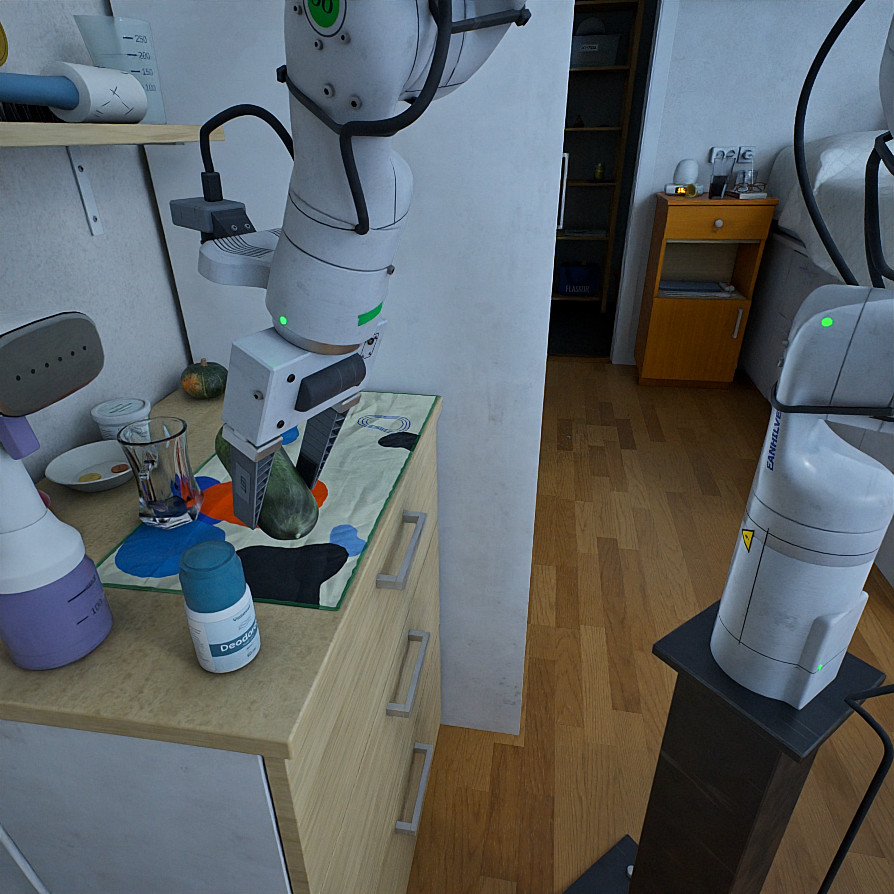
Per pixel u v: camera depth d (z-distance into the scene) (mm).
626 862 1112
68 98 601
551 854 1135
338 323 375
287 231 355
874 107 2736
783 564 462
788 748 477
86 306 821
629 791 1240
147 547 621
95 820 525
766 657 500
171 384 1016
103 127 602
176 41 816
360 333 391
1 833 530
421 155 829
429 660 1094
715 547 1946
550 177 816
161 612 538
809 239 2321
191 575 434
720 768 569
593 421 2784
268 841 497
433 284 909
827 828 1179
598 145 4214
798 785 602
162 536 637
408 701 775
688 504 2167
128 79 673
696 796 606
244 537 634
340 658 559
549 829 1174
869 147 2397
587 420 2794
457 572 1163
